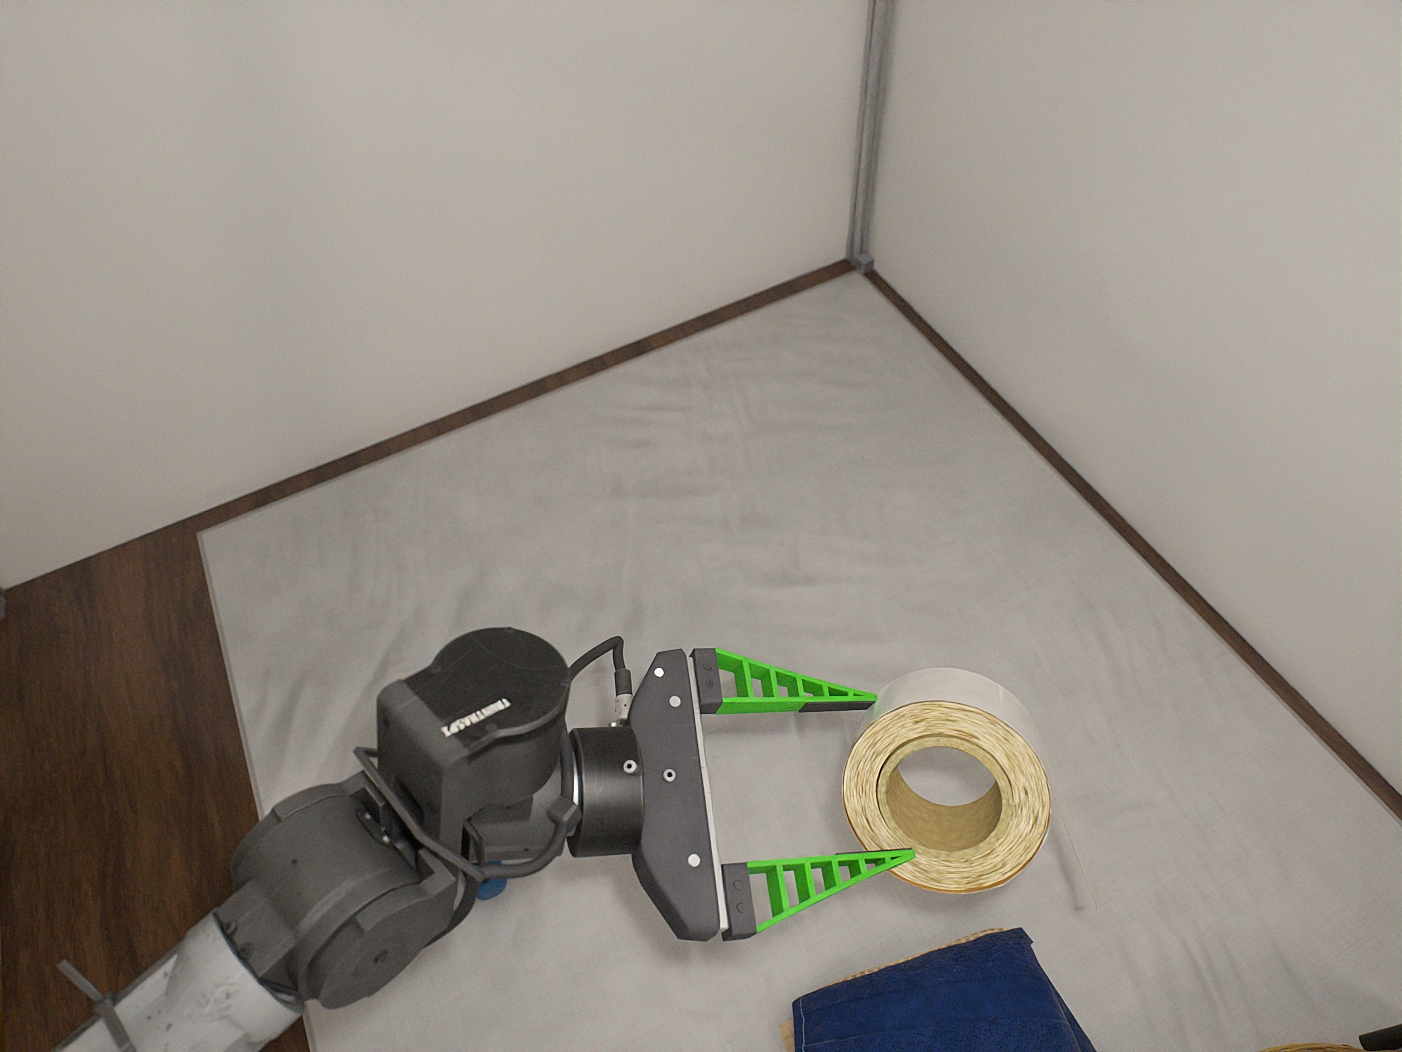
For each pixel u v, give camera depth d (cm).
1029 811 45.8
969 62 88.7
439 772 34.7
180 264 82.4
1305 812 77.3
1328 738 81.0
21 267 76.4
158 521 101.6
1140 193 76.6
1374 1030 67.9
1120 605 89.8
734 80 95.2
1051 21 77.7
